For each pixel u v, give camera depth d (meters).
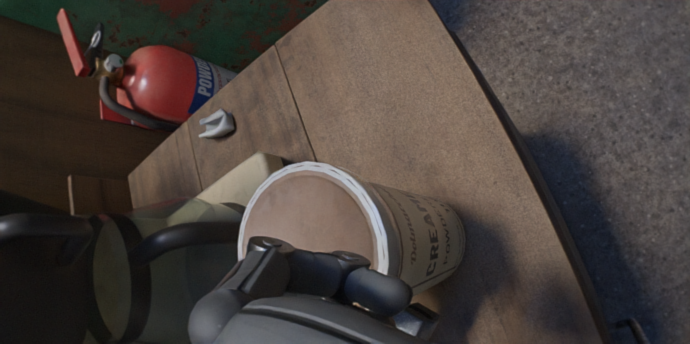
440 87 0.332
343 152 0.376
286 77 0.429
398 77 0.355
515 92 1.165
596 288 0.971
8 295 0.163
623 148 0.978
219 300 0.064
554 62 1.108
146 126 0.622
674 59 0.913
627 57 0.989
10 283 0.166
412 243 0.198
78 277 0.210
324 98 0.395
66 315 0.198
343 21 0.395
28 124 0.500
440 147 0.326
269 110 0.434
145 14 0.659
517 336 0.273
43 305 0.183
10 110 0.482
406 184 0.338
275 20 0.810
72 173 0.535
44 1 0.535
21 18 0.538
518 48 1.172
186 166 0.502
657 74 0.939
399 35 0.359
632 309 0.908
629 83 0.982
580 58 1.066
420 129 0.337
